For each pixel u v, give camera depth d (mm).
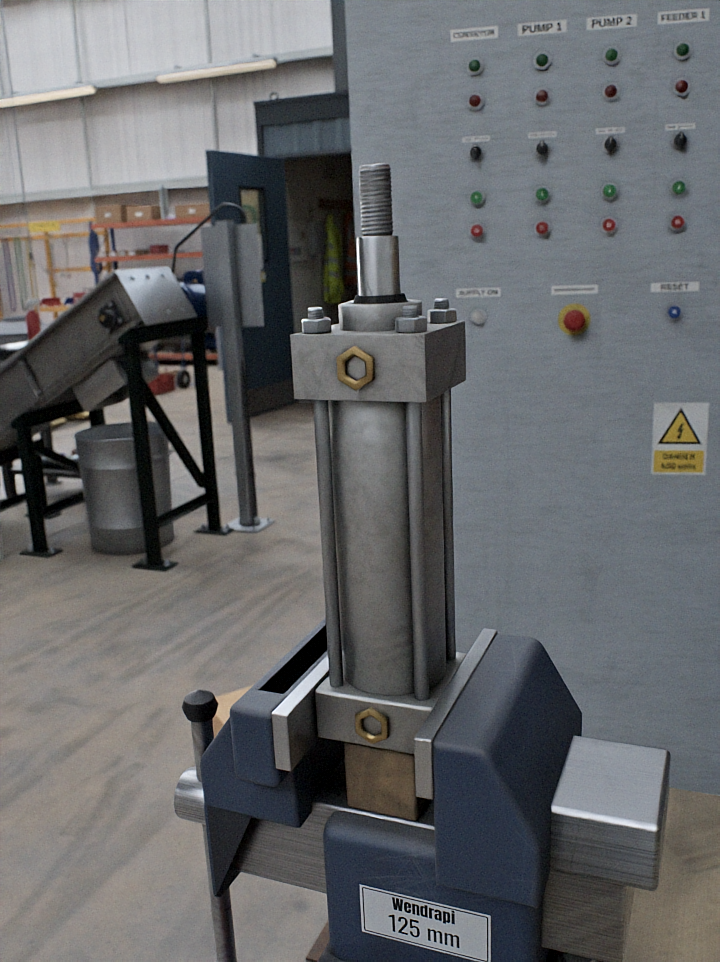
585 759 451
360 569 429
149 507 3738
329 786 489
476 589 1836
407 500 417
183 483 5210
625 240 1603
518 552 1797
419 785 405
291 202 7880
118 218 10650
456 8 1563
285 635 3078
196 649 2998
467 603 1848
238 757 442
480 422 1745
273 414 7303
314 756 476
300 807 463
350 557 432
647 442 1687
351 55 1621
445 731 405
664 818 423
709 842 585
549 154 1593
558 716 469
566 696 490
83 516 4626
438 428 424
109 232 11144
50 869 1927
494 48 1567
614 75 1537
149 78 10492
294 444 6129
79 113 11204
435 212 1661
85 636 3139
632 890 463
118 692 2720
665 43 1507
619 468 1710
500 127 1599
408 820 456
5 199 11733
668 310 1610
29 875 1910
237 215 6799
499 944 433
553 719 462
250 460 4257
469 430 1754
